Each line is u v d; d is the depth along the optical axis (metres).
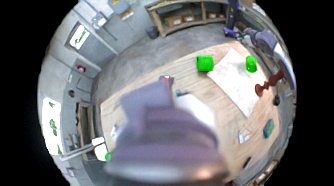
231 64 0.322
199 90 0.345
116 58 2.178
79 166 0.583
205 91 0.335
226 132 0.262
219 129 0.277
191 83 0.363
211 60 0.287
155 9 0.940
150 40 1.884
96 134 1.647
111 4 0.591
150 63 1.611
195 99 0.059
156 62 1.571
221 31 1.351
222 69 0.332
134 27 1.593
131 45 2.115
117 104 0.464
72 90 1.340
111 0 0.475
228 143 0.245
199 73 0.364
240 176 0.488
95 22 0.774
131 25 1.497
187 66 0.391
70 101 1.240
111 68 2.100
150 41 1.867
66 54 0.798
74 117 1.261
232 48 0.339
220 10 1.210
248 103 0.252
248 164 0.143
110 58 2.256
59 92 0.800
